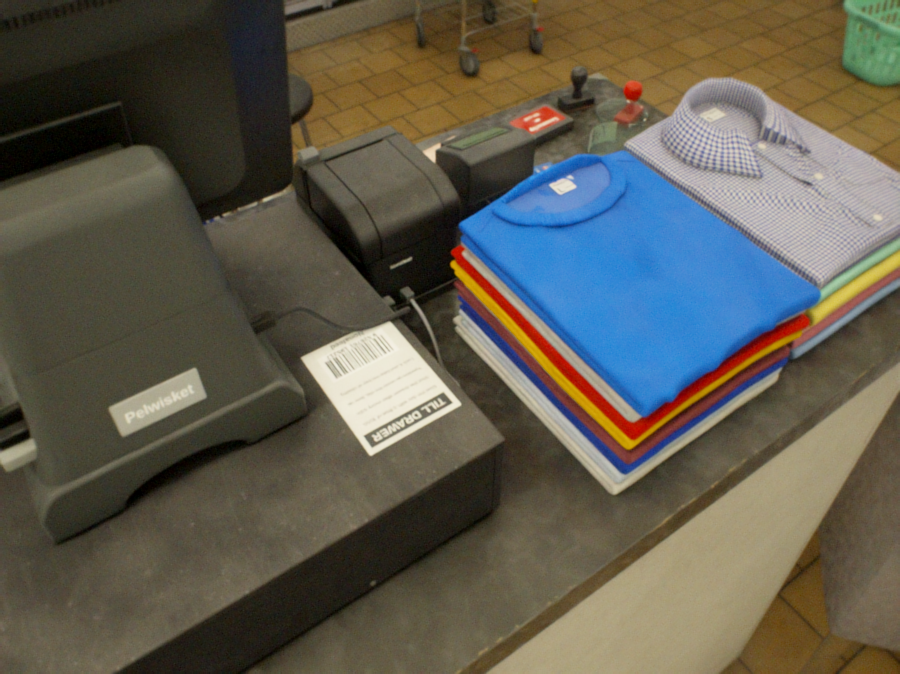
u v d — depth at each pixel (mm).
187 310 576
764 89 3569
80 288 523
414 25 4098
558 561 718
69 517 593
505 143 1044
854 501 1413
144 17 526
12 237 488
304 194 952
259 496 638
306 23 3855
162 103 579
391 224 870
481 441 675
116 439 587
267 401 650
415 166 920
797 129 1005
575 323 726
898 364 1006
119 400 574
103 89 542
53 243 501
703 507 797
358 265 884
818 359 893
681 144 952
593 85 1362
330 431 685
